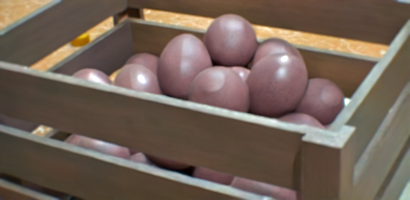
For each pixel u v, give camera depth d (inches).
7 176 30.10
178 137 22.57
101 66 34.55
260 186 23.70
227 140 21.62
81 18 32.49
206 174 26.72
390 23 28.94
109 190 25.50
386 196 27.14
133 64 30.99
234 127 21.24
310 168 20.09
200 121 21.80
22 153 27.11
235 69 29.79
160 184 24.01
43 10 30.13
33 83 24.86
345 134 19.81
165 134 22.79
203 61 29.75
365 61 30.36
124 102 23.04
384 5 28.70
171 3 34.05
